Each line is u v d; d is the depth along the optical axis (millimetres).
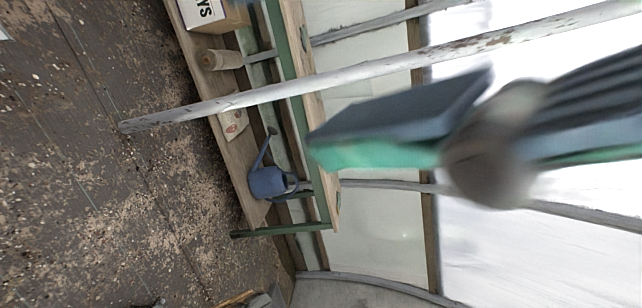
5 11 895
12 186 835
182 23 1445
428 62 910
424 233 2276
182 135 1604
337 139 67
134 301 1152
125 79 1274
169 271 1355
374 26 1738
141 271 1203
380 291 2745
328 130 71
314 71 1823
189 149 1648
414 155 52
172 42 1643
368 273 2878
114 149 1166
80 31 1107
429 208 2157
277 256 2732
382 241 2595
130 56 1324
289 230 1836
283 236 2960
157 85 1467
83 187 1021
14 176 843
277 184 1888
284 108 2365
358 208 2554
